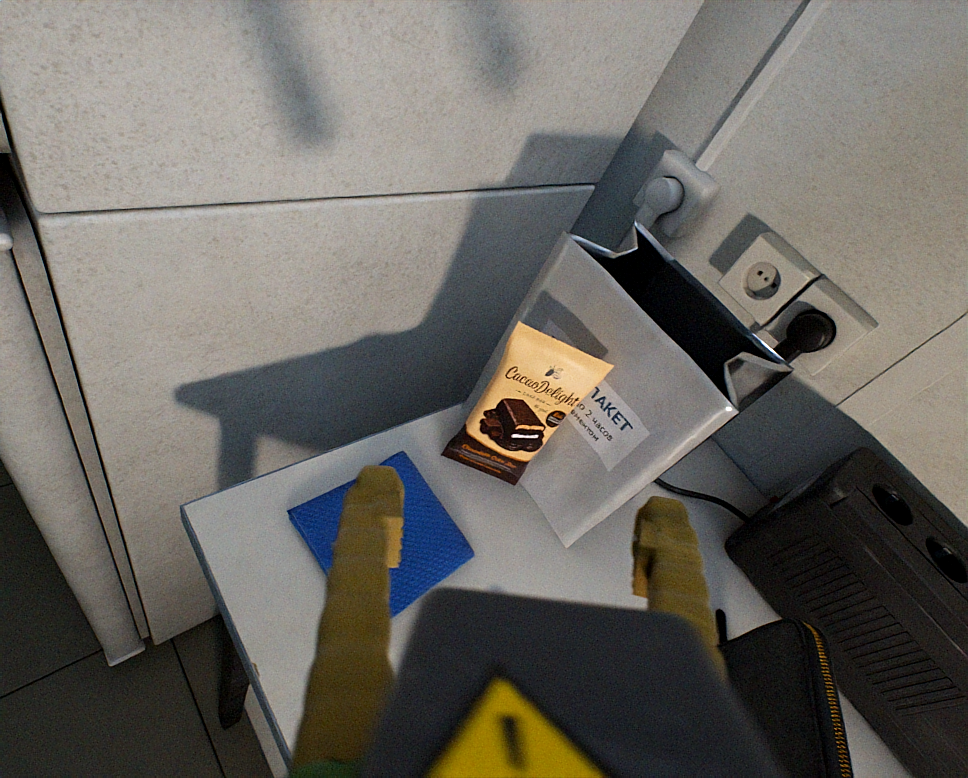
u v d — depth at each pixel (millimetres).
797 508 488
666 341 366
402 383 749
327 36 332
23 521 1070
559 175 584
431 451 502
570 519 483
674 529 191
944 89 437
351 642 111
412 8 349
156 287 400
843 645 489
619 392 408
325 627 115
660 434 389
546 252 698
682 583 151
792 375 585
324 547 404
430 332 685
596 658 51
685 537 187
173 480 609
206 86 315
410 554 426
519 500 505
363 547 154
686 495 584
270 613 371
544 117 500
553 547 488
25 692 921
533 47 430
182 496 646
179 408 520
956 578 459
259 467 700
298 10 312
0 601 982
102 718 937
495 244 615
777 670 402
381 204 467
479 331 762
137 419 498
